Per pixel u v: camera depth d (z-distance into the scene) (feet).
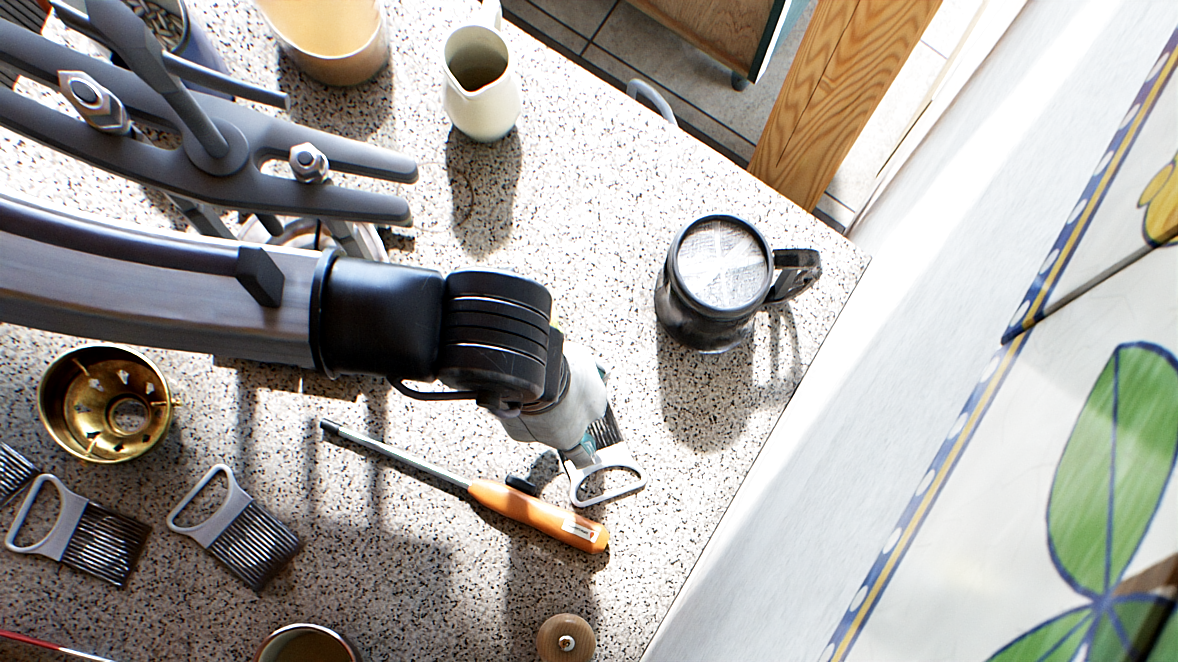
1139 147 0.814
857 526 1.157
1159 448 0.489
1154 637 0.413
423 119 2.668
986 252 1.346
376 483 2.692
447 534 2.741
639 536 2.862
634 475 2.850
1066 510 0.555
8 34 1.784
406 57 2.648
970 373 1.055
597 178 2.786
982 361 1.035
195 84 2.407
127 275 1.597
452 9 2.669
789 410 2.809
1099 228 0.796
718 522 2.914
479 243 2.722
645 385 2.846
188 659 2.602
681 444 2.877
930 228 2.080
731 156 5.806
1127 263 0.695
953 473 0.808
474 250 2.720
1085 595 0.478
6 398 2.470
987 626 0.567
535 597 2.803
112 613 2.550
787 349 2.936
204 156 1.830
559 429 2.219
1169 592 0.415
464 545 2.752
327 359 1.730
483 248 2.726
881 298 2.205
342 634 2.691
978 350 1.078
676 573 2.891
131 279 1.598
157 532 2.568
